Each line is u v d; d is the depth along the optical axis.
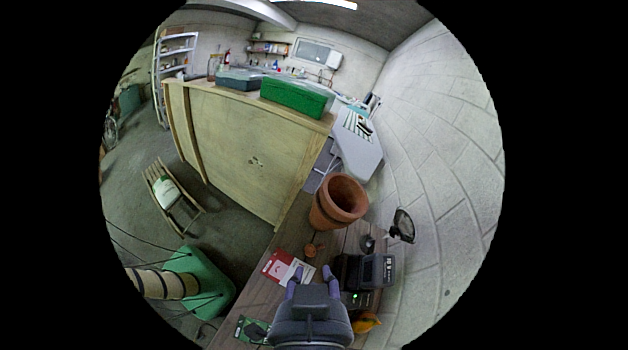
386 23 0.578
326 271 0.167
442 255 0.125
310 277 0.240
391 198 0.486
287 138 0.459
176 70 1.017
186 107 0.531
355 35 1.425
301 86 0.319
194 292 0.310
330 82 2.319
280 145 0.490
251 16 1.242
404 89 0.671
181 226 0.716
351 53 1.743
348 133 0.692
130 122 0.943
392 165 0.594
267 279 0.214
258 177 0.679
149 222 0.533
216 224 0.883
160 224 0.603
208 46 1.248
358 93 2.243
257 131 0.489
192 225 0.776
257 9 0.719
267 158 0.561
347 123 0.812
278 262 0.249
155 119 1.363
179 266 0.409
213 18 0.751
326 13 0.919
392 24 0.528
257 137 0.509
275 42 1.997
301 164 0.450
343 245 0.328
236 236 0.885
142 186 0.662
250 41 2.031
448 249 0.117
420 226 0.256
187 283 0.294
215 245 0.762
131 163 0.665
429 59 0.306
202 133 0.660
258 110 0.427
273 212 0.875
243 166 0.675
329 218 0.256
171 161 1.053
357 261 0.221
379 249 0.334
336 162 2.007
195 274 0.437
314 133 0.361
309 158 0.422
